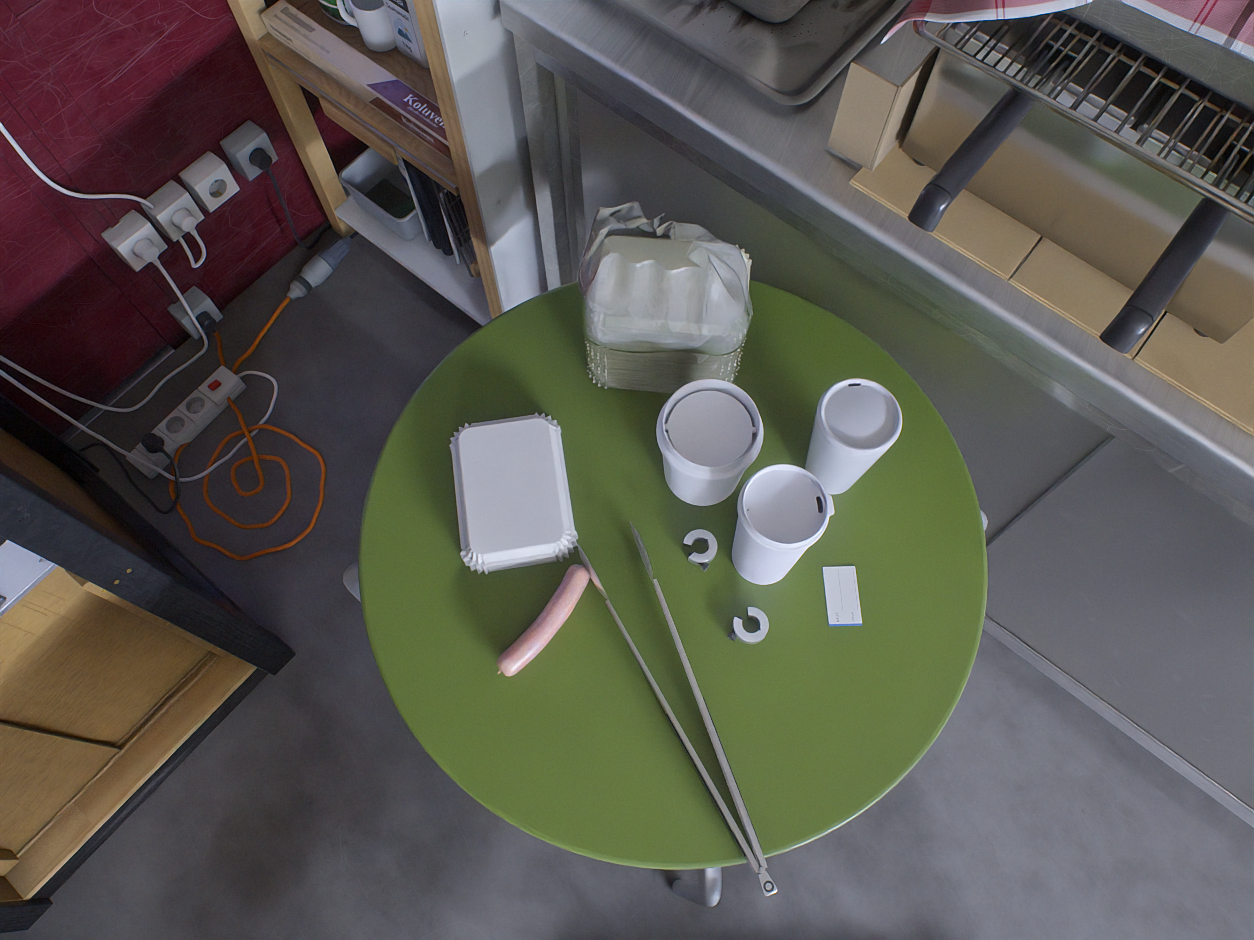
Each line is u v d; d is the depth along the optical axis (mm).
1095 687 1495
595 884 1578
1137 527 1119
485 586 1040
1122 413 969
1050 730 1687
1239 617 1116
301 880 1575
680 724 983
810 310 1187
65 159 1502
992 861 1599
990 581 1466
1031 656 1559
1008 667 1731
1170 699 1366
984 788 1646
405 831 1608
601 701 992
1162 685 1352
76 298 1710
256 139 1738
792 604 1036
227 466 1873
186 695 1618
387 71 1490
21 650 1232
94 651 1366
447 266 1943
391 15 1489
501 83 1311
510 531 1033
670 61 1111
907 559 1058
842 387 976
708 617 1029
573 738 976
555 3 1147
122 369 1907
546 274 1719
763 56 1115
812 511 909
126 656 1441
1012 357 1037
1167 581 1159
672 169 1253
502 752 970
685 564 1052
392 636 1016
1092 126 774
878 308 1179
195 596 1325
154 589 1233
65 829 1530
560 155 1426
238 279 2001
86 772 1530
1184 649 1245
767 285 1202
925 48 1124
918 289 1039
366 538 1060
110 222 1643
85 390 1862
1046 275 988
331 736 1669
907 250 1010
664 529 1069
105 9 1414
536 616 1027
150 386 1942
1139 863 1600
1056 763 1665
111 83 1496
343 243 2040
